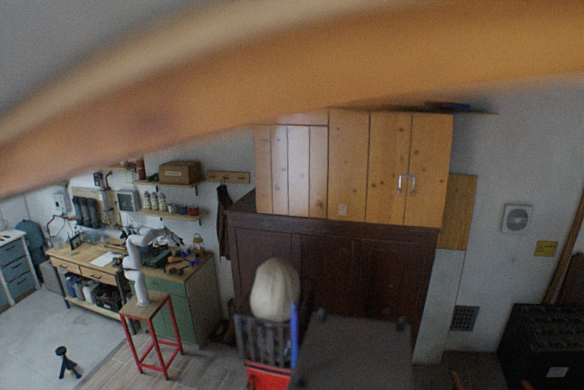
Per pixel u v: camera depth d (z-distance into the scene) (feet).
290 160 6.612
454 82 0.806
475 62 0.773
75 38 0.762
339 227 6.765
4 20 0.502
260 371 4.878
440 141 5.695
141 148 1.146
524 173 7.075
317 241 6.999
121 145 1.170
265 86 0.955
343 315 7.434
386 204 6.340
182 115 1.059
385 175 6.177
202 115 1.039
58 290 11.739
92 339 9.543
